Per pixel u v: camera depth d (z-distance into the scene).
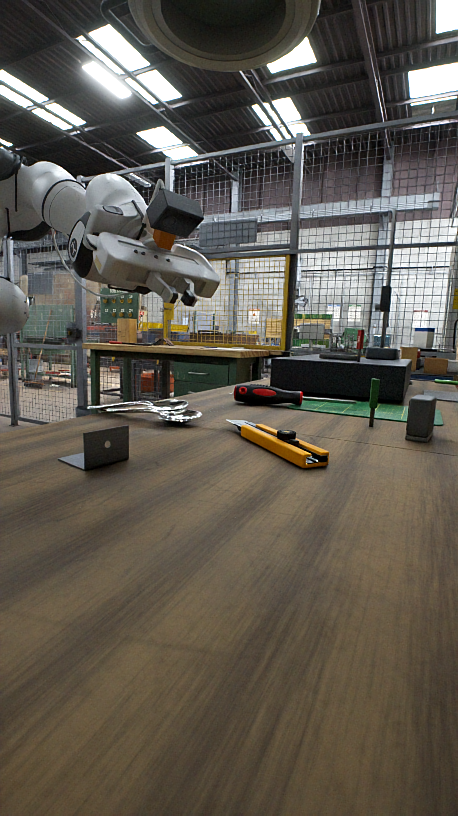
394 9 7.174
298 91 9.825
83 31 7.811
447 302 6.001
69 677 0.148
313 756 0.122
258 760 0.120
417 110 10.606
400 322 13.017
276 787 0.113
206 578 0.215
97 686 0.145
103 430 0.383
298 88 9.803
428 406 0.526
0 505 0.293
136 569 0.220
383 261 12.723
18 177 0.843
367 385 0.882
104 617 0.181
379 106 9.442
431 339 1.892
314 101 10.350
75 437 0.493
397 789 0.113
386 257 12.939
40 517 0.277
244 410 0.723
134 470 0.382
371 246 2.473
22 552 0.232
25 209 0.897
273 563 0.232
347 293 13.630
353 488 0.356
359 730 0.131
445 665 0.159
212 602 0.195
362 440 0.533
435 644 0.171
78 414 3.299
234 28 0.465
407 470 0.412
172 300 0.556
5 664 0.152
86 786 0.111
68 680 0.146
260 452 0.459
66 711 0.134
